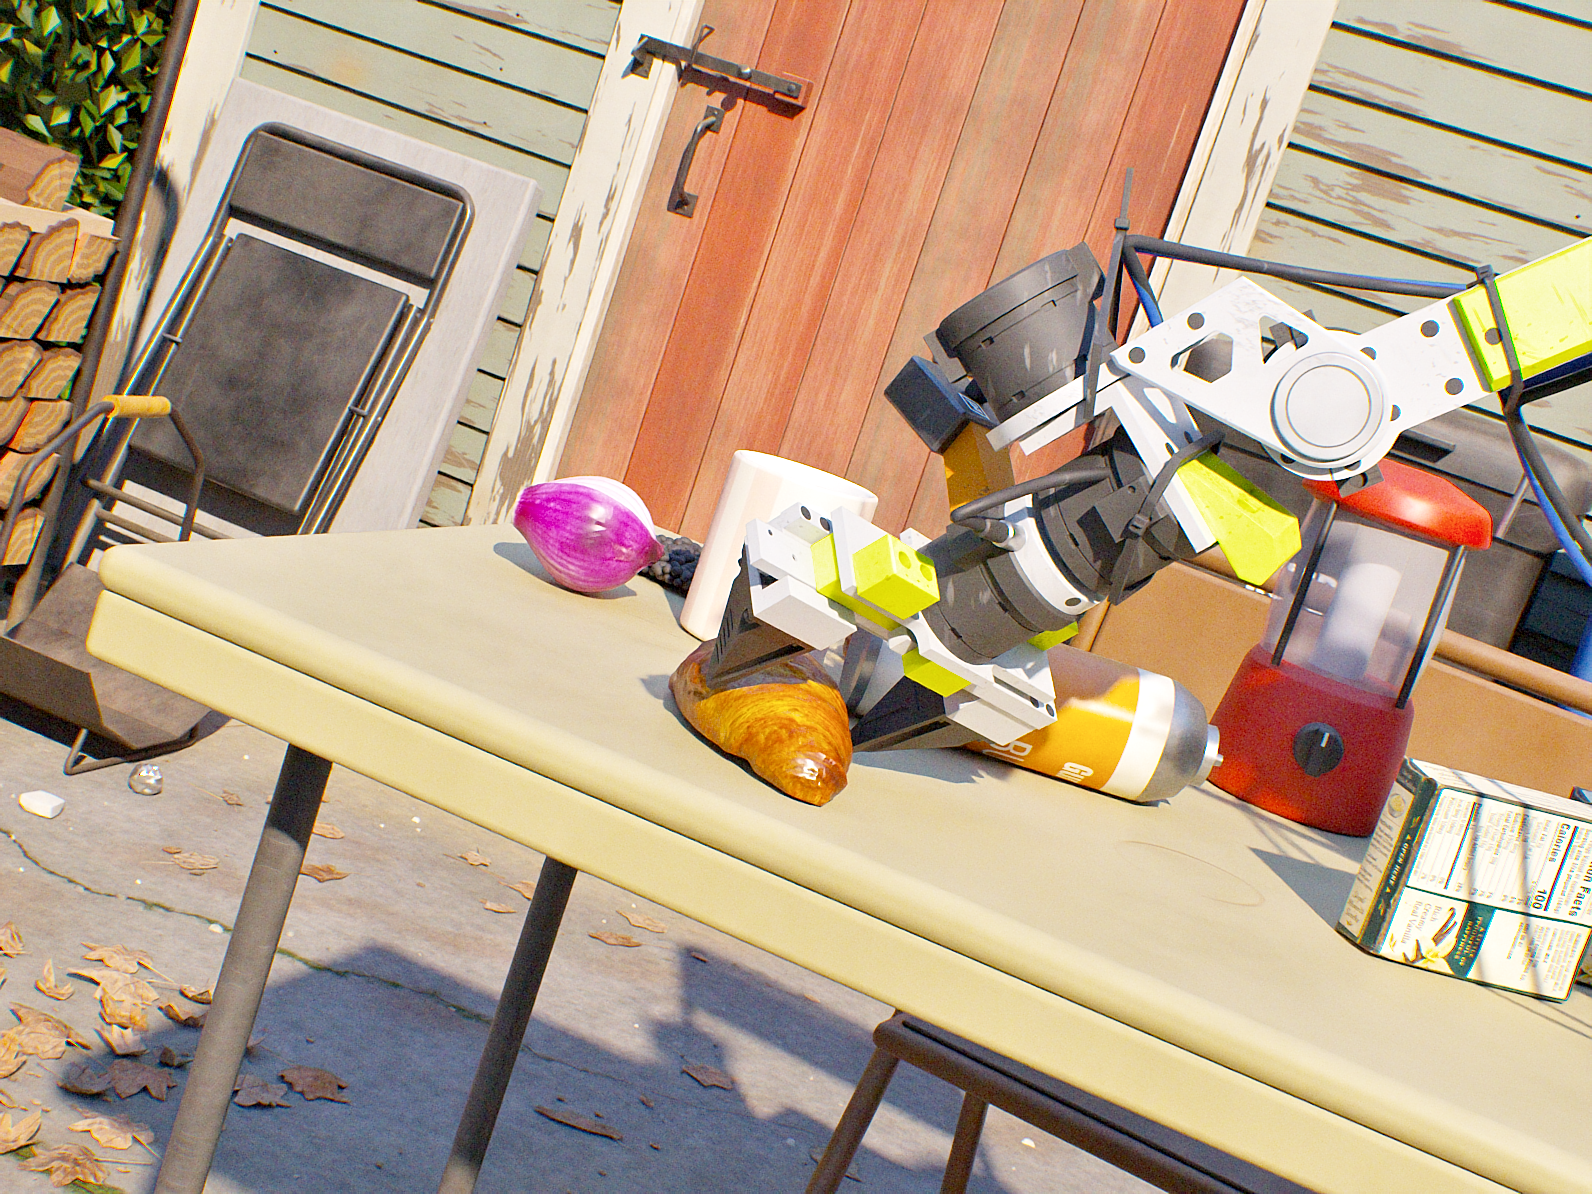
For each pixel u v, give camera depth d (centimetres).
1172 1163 151.2
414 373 365.8
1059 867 103.2
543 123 368.8
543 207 369.1
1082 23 338.0
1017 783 117.1
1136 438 92.1
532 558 133.3
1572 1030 104.7
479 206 364.8
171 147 389.4
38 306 314.7
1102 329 91.8
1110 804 119.5
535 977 152.5
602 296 364.2
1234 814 127.4
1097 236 339.1
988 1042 92.9
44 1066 213.2
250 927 114.5
